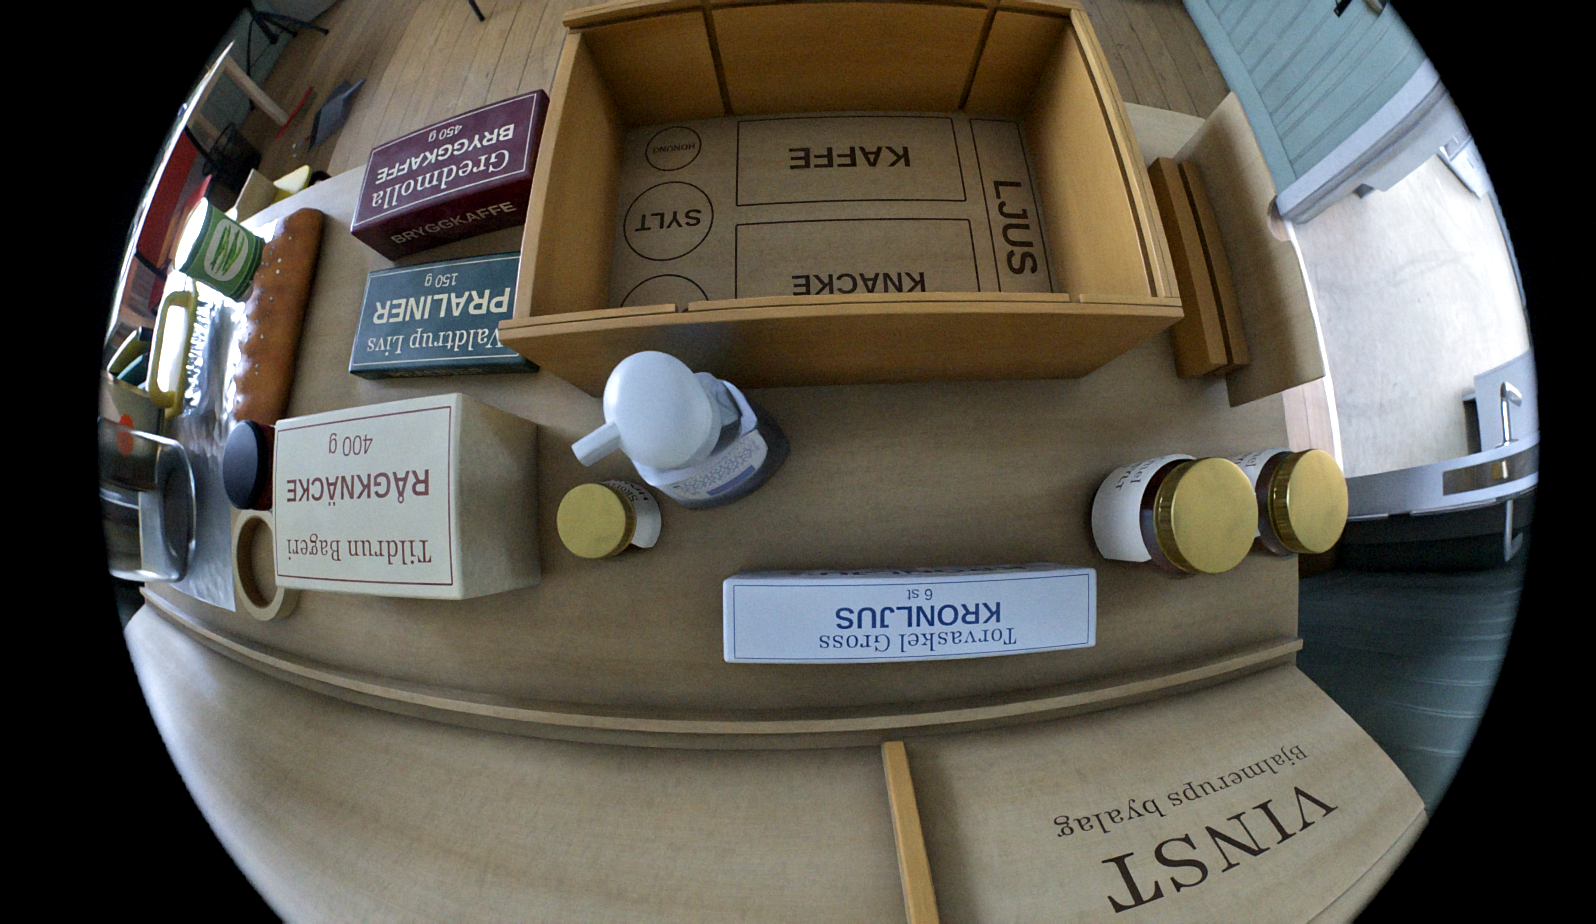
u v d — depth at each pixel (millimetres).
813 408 349
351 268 368
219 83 1051
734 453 251
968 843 225
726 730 297
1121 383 351
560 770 279
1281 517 249
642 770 285
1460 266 1336
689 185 366
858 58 321
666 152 371
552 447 345
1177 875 177
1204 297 319
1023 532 337
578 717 297
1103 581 332
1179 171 341
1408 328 1272
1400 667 426
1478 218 1426
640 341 248
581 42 274
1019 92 348
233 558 312
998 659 325
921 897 188
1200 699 296
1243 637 324
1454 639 389
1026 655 326
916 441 346
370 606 328
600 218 333
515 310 244
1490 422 1033
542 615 329
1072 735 290
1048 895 187
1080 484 341
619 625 329
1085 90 273
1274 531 258
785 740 307
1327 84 935
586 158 303
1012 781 262
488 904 178
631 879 210
